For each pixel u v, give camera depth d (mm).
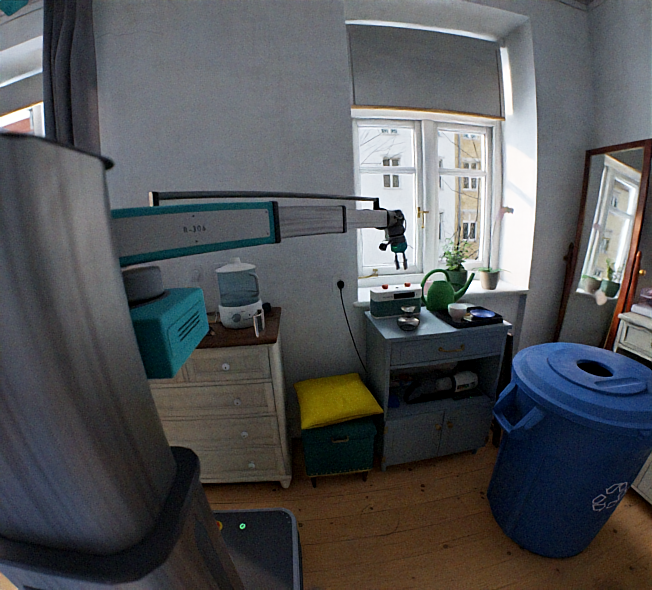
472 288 1608
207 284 1397
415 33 1292
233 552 769
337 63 1137
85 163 212
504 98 1410
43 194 167
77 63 889
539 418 747
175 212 461
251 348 1061
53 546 222
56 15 817
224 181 1263
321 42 1101
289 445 1405
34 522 210
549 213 1409
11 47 926
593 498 663
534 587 717
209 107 1156
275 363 1099
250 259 1378
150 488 277
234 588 410
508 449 956
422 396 1373
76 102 934
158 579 236
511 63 1310
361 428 1193
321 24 1074
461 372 1343
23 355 167
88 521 212
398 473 1354
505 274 1733
